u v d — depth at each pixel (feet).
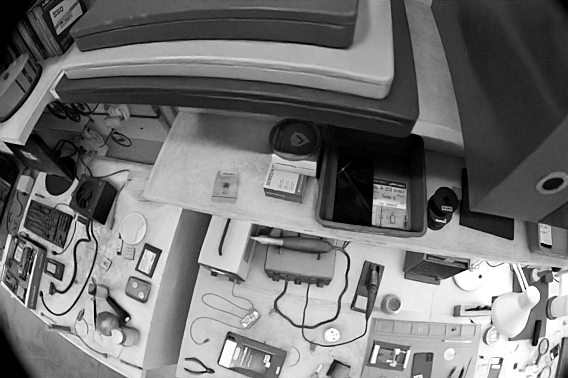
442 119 0.734
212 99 0.697
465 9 0.654
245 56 0.607
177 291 3.233
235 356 2.700
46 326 2.065
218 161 1.940
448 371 2.537
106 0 0.651
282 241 2.694
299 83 0.641
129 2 0.611
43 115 2.524
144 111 2.213
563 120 0.294
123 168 3.304
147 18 0.572
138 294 2.650
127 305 2.603
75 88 0.716
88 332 2.424
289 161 1.633
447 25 0.821
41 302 2.501
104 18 0.587
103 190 2.882
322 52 0.609
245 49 0.618
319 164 1.920
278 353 2.732
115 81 0.705
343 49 0.615
